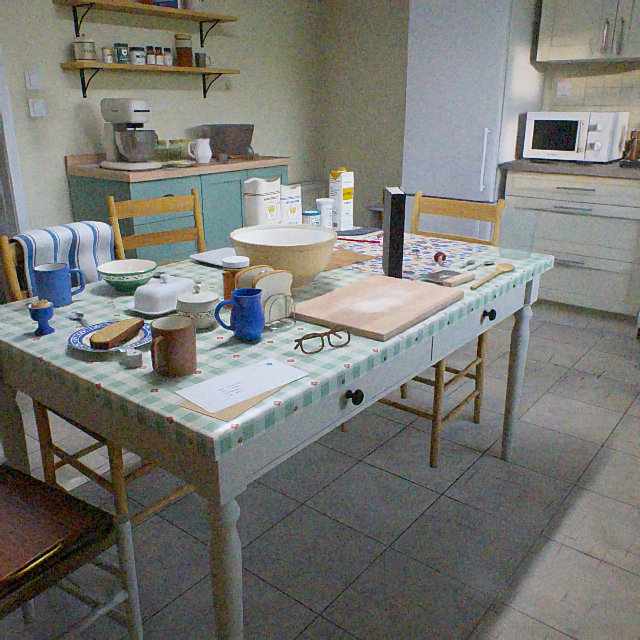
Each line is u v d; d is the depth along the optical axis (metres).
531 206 3.523
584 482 2.148
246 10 4.130
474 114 3.509
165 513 1.986
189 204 2.533
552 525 1.931
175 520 1.953
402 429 2.493
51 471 1.854
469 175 3.622
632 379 2.940
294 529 1.912
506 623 1.569
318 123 4.942
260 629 1.551
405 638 1.525
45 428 1.800
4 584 1.058
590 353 3.241
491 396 2.770
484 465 2.248
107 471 2.210
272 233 1.810
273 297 1.388
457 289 1.619
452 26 3.457
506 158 3.637
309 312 1.443
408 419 2.571
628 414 2.613
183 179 3.315
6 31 2.998
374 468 2.229
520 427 2.508
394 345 1.322
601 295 3.419
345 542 1.856
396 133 4.583
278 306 1.405
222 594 1.112
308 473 2.199
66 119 3.322
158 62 3.549
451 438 2.427
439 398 2.137
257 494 2.082
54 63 3.211
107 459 2.283
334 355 1.248
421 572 1.739
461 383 2.897
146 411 1.040
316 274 1.665
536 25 3.578
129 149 3.136
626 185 3.199
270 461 1.144
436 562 1.776
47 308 1.337
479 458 2.291
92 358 1.232
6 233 3.297
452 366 3.082
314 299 1.537
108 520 1.239
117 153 3.285
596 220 3.334
